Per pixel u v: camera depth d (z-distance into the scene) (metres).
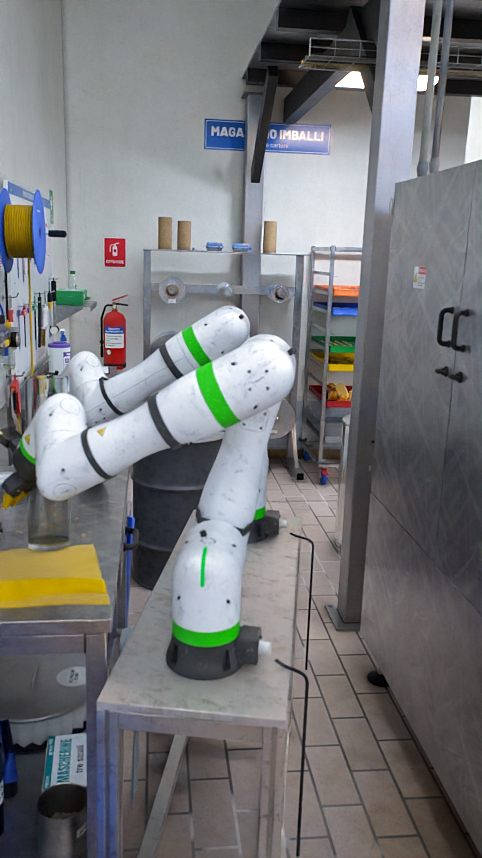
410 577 2.246
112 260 5.215
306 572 3.662
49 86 4.277
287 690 1.377
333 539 4.099
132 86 4.976
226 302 5.372
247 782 2.208
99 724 1.336
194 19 4.926
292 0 3.463
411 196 2.264
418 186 2.206
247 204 5.091
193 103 5.042
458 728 1.898
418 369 2.188
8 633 1.388
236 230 5.264
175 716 1.319
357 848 1.984
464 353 1.868
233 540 1.467
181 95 5.022
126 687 1.370
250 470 1.526
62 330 3.785
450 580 1.951
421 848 1.993
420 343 2.174
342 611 3.176
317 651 2.939
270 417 1.505
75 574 1.589
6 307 3.038
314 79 4.124
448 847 2.000
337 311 4.809
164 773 2.036
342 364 5.031
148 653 1.486
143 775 2.223
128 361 5.392
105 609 1.441
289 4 3.518
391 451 2.429
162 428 1.319
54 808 1.656
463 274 1.880
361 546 3.075
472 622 1.814
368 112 5.181
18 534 1.801
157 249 4.837
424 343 2.142
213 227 5.242
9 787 1.747
